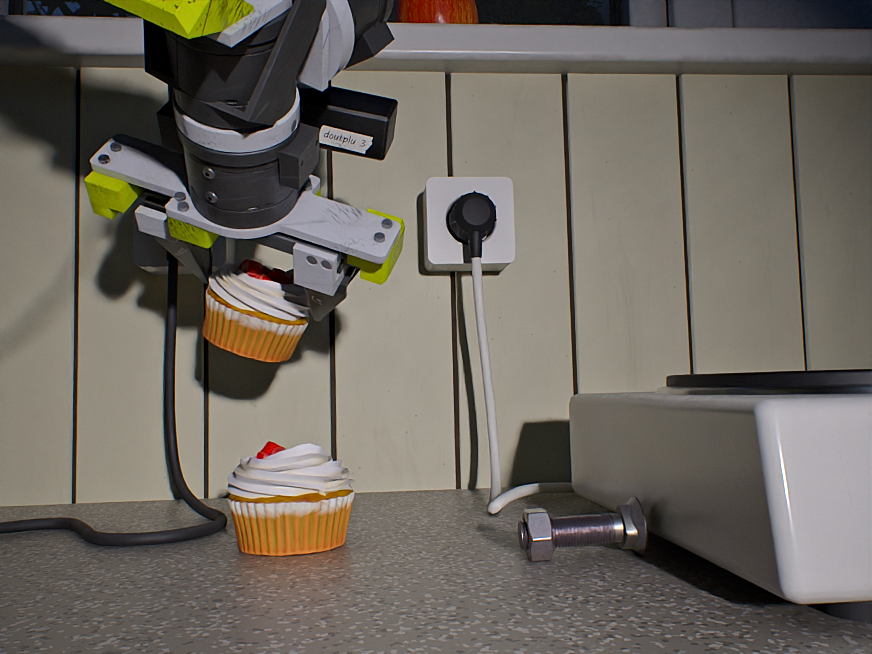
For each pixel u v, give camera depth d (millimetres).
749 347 667
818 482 264
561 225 663
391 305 643
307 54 366
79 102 639
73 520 480
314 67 369
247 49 318
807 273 677
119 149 417
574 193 665
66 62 627
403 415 637
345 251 396
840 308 677
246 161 358
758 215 677
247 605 304
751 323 669
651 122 676
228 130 347
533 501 552
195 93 335
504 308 653
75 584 345
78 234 631
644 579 328
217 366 627
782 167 683
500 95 668
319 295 445
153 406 621
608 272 662
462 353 647
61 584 346
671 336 662
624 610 285
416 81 660
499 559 372
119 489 613
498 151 663
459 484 641
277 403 629
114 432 617
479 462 640
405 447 635
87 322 622
